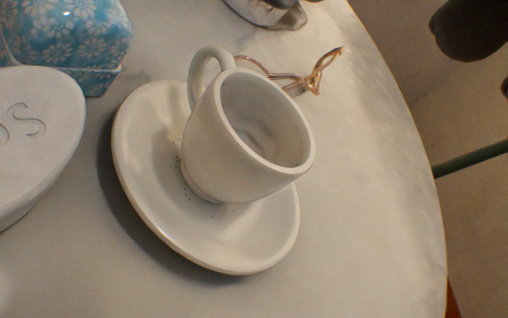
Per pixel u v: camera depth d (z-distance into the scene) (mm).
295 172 240
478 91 1858
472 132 1822
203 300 245
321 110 415
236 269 245
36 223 216
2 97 204
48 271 208
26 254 206
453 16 110
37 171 198
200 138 240
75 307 206
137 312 221
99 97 276
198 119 242
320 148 383
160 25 346
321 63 403
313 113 405
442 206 1823
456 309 1649
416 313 343
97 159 253
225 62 260
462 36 110
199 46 360
